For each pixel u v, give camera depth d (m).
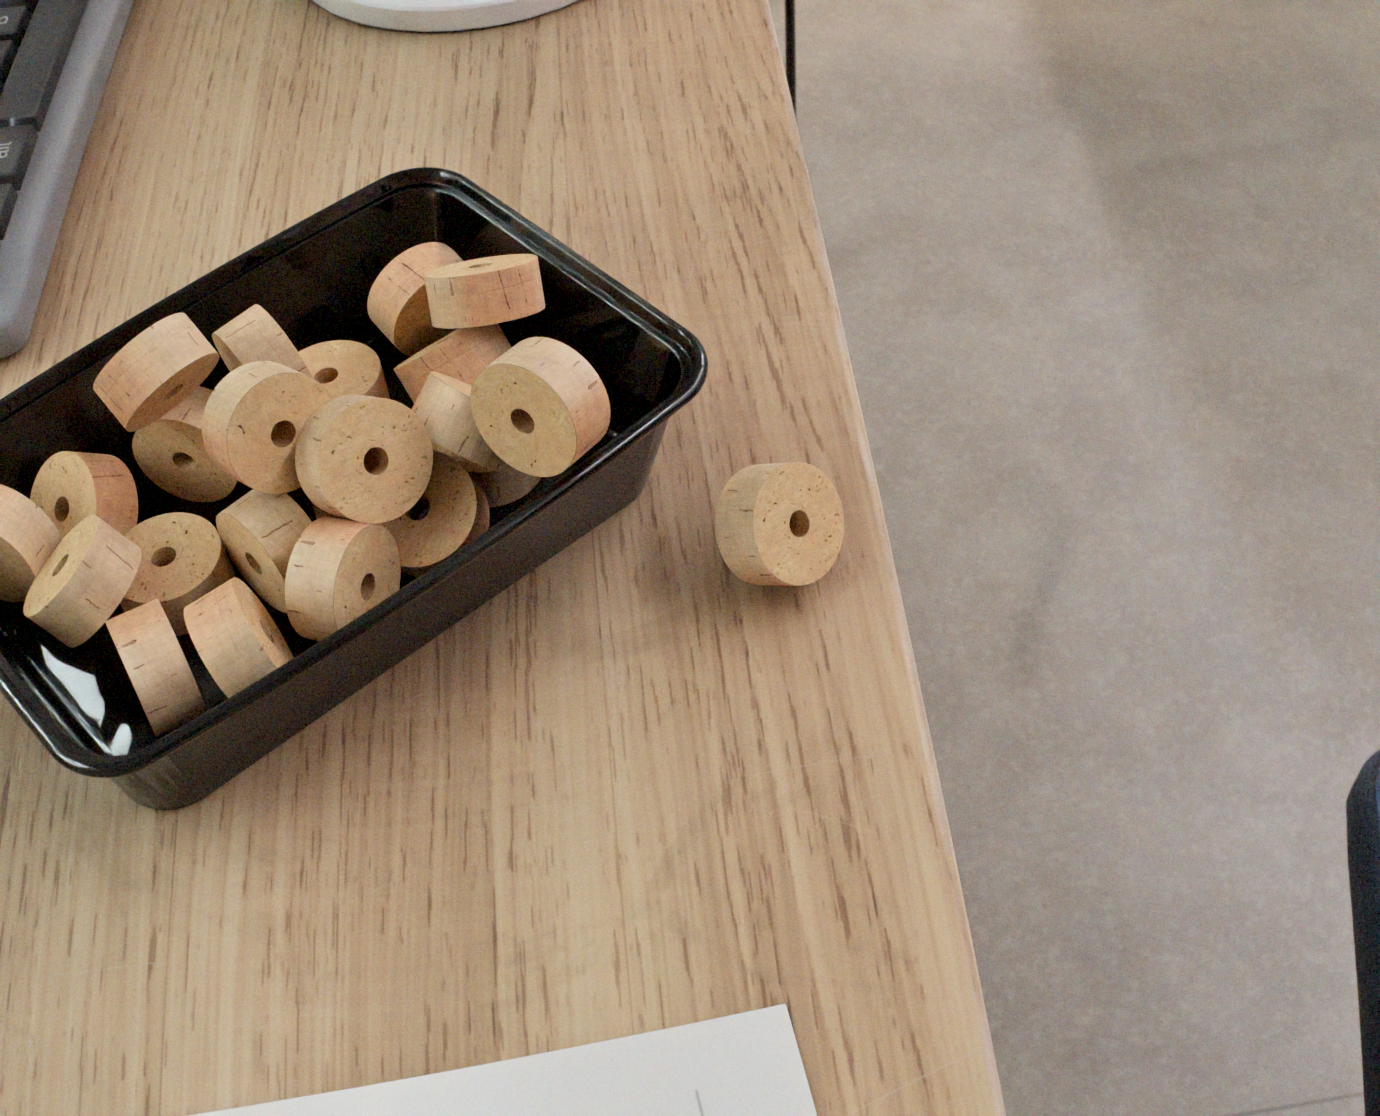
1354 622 1.339
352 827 0.397
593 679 0.421
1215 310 1.563
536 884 0.387
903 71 1.803
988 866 1.221
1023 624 1.351
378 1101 0.354
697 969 0.373
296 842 0.395
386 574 0.419
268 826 0.398
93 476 0.426
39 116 0.549
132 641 0.391
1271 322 1.551
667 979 0.371
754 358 0.486
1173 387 1.503
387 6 0.589
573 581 0.440
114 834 0.398
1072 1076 1.120
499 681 0.422
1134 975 1.163
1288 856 1.214
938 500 1.432
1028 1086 1.117
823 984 0.369
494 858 0.391
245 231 0.531
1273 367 1.516
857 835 0.392
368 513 0.410
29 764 0.411
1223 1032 1.133
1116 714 1.296
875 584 0.436
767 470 0.421
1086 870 1.216
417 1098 0.354
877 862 0.387
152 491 0.462
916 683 0.418
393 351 0.491
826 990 0.368
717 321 0.496
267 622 0.411
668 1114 0.351
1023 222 1.645
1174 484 1.434
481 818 0.398
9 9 0.587
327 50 0.591
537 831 0.395
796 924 0.379
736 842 0.392
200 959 0.377
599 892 0.385
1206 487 1.431
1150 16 1.862
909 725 0.409
